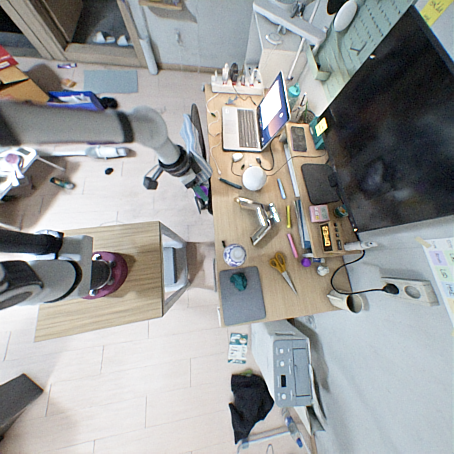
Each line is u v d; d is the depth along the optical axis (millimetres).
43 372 1034
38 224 1269
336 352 831
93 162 1469
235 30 1640
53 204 1324
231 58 1866
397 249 531
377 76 441
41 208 1304
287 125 784
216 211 723
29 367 1032
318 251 621
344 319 767
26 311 1109
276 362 787
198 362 1154
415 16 361
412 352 507
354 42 620
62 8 1622
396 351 552
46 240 397
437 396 454
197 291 1282
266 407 1081
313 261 704
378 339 611
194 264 1336
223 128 841
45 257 400
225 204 738
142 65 1847
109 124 199
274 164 837
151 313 558
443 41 403
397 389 556
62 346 1081
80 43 1860
